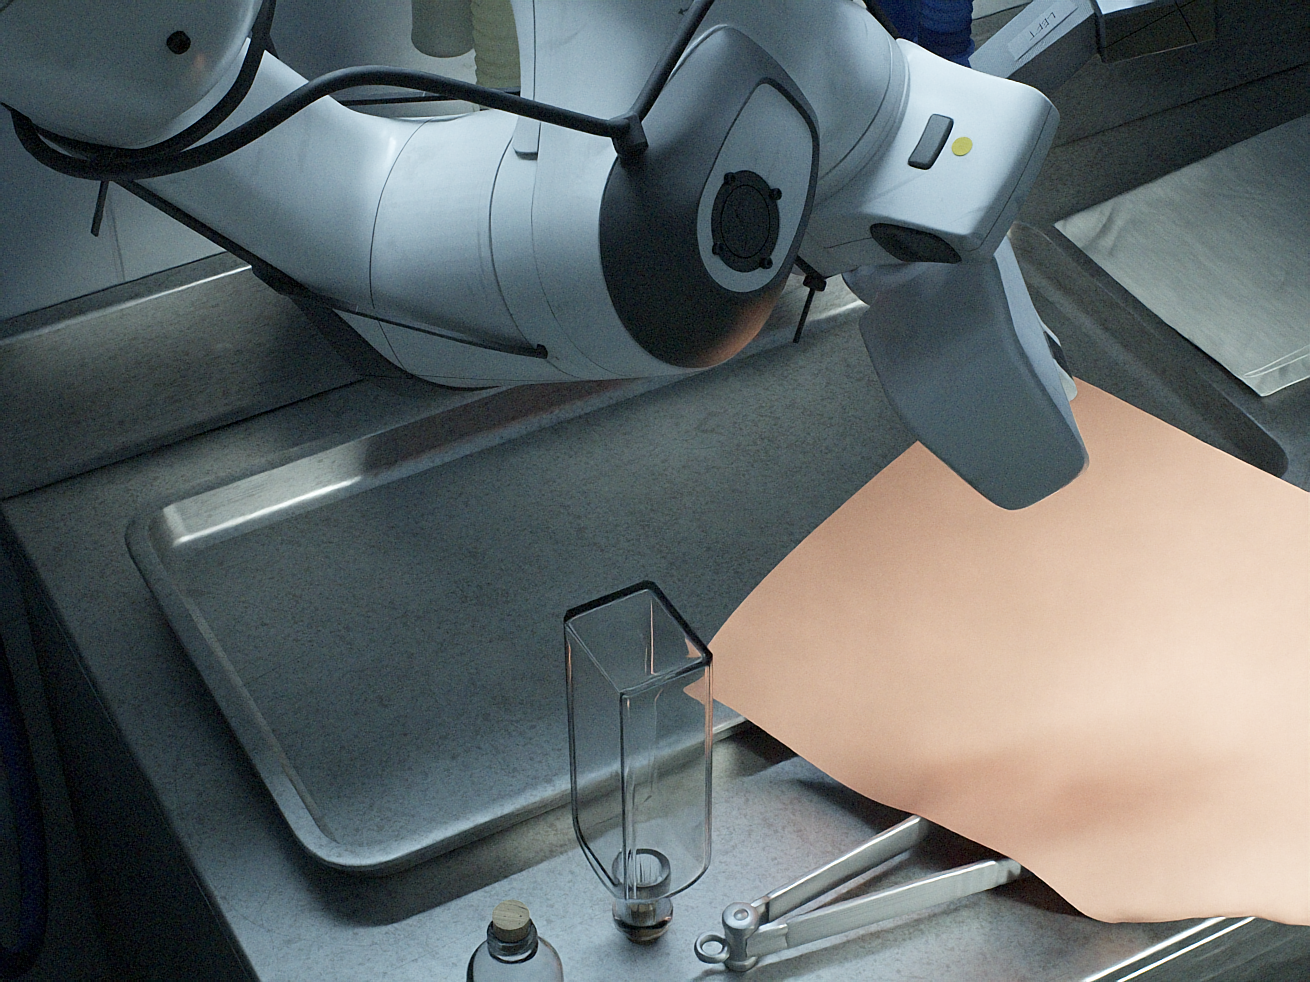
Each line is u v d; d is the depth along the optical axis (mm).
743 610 1185
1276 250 1518
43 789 1530
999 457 945
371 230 883
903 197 902
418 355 897
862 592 1174
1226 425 1383
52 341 1323
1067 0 923
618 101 828
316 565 1323
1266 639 1181
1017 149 894
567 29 835
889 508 1133
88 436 1370
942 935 1147
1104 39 911
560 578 1315
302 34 1310
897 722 1201
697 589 1308
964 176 895
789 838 1189
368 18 1324
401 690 1256
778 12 867
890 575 1165
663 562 1323
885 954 1139
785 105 853
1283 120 1629
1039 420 935
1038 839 1146
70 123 730
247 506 1343
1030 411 932
